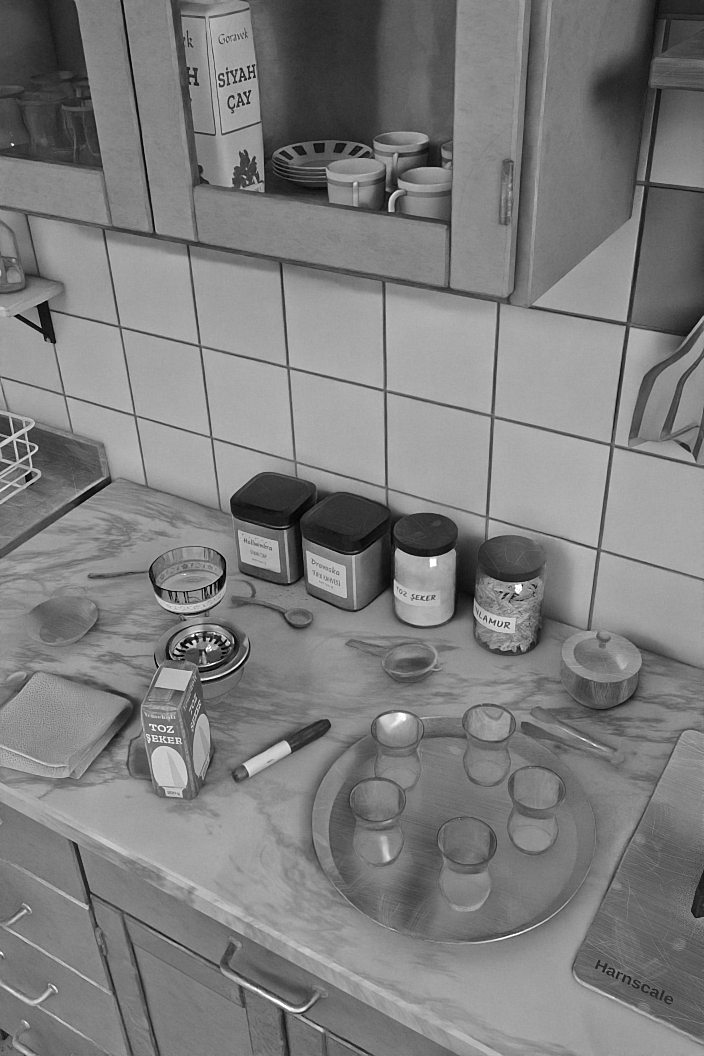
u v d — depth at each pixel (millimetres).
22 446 1835
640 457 1209
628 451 1214
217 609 1444
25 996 1507
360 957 995
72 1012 1530
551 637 1369
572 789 1137
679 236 1058
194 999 1278
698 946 985
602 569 1319
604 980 960
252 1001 1181
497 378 1258
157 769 1135
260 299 1394
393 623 1405
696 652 1306
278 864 1087
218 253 1392
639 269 1097
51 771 1188
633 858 1070
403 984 970
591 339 1167
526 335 1208
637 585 1303
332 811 1137
